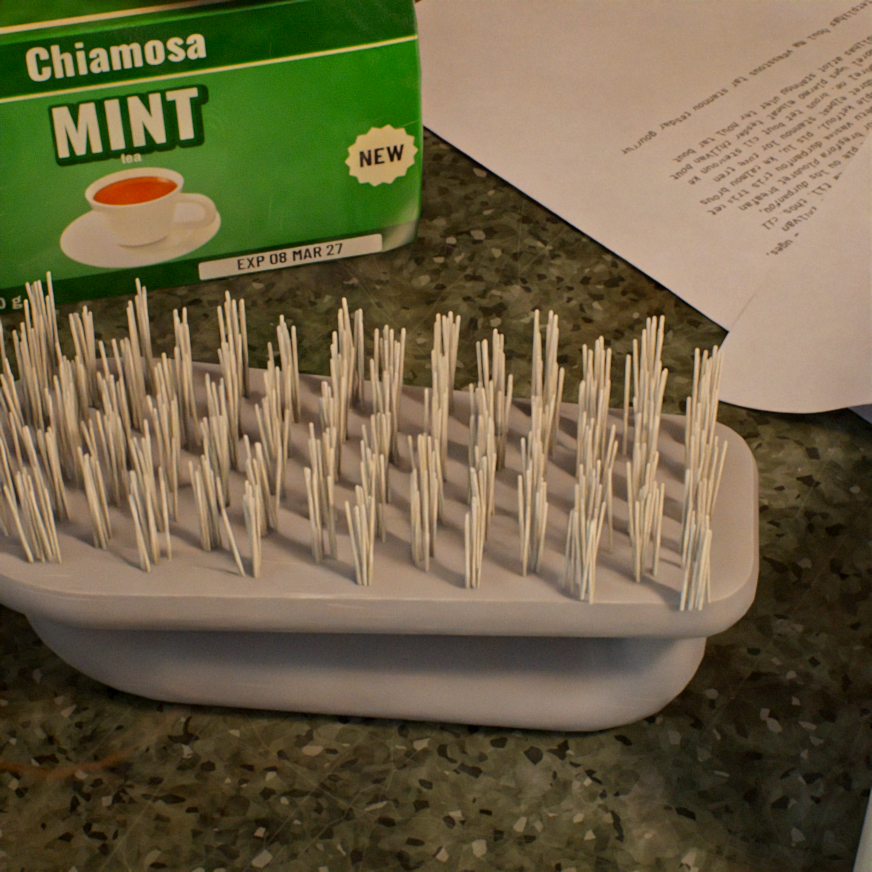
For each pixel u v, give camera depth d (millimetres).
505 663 426
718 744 435
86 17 478
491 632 388
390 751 434
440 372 392
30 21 477
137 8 480
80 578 387
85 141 494
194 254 525
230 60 488
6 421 414
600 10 611
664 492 399
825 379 496
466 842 419
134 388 403
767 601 461
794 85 586
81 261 519
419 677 426
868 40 600
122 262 522
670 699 421
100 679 432
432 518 382
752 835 420
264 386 420
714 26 605
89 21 477
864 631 455
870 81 587
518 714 426
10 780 431
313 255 534
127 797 427
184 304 528
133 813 425
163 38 480
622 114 578
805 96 582
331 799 427
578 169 562
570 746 435
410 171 523
